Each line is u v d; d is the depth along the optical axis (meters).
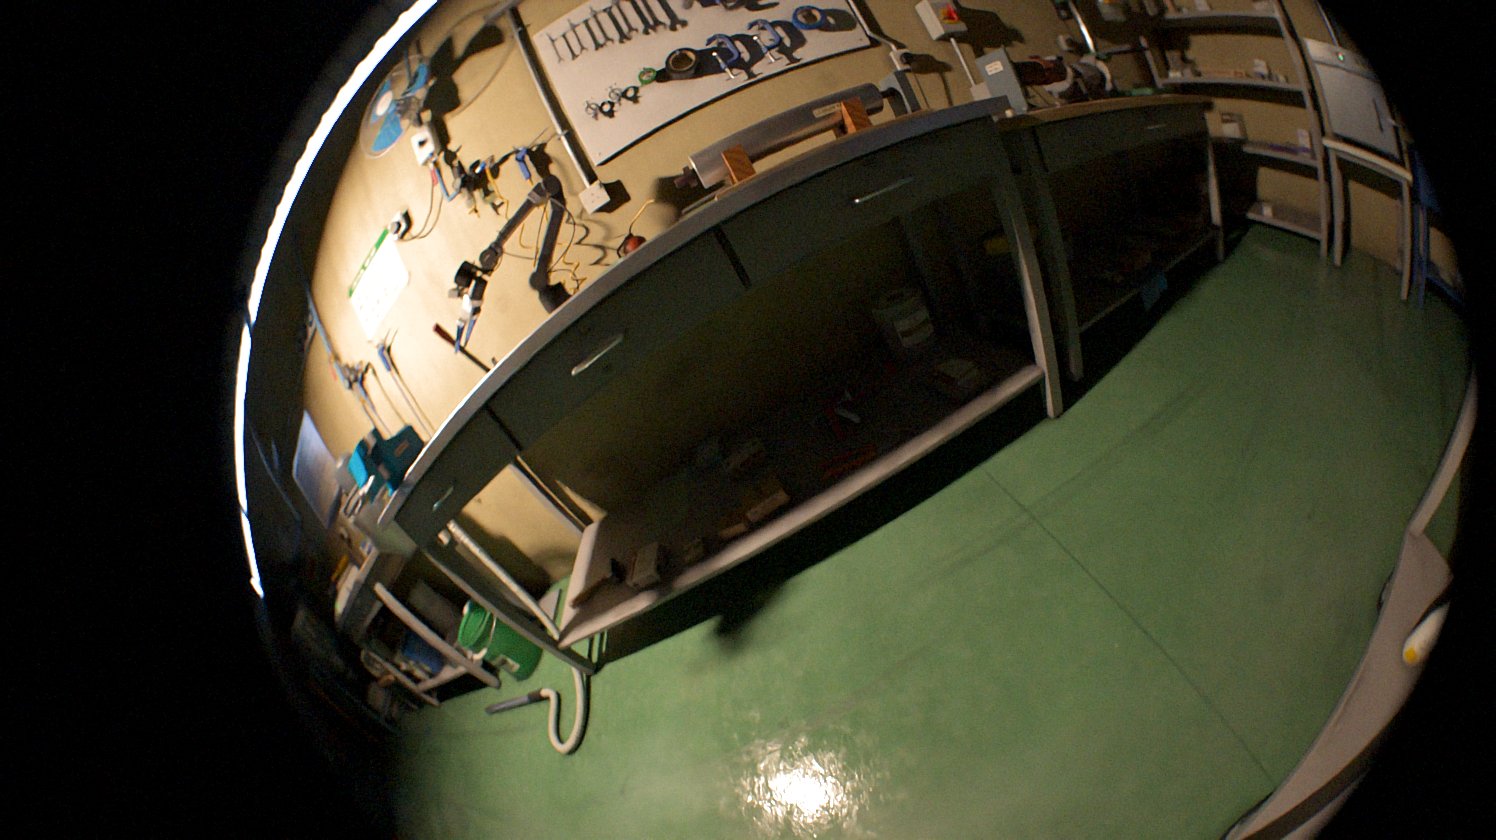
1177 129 0.829
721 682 0.856
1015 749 0.498
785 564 1.118
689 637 1.017
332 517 0.786
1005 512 0.940
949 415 1.034
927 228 1.413
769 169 0.639
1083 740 0.449
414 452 0.567
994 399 1.003
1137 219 1.532
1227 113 1.046
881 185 0.646
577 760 0.704
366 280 0.644
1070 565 0.746
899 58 1.029
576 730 0.776
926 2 0.884
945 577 0.875
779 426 1.375
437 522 0.592
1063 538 0.805
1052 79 0.817
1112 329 1.283
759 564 1.159
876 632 0.832
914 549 0.978
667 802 0.575
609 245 1.086
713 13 0.785
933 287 1.439
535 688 1.000
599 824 0.505
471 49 0.454
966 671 0.672
